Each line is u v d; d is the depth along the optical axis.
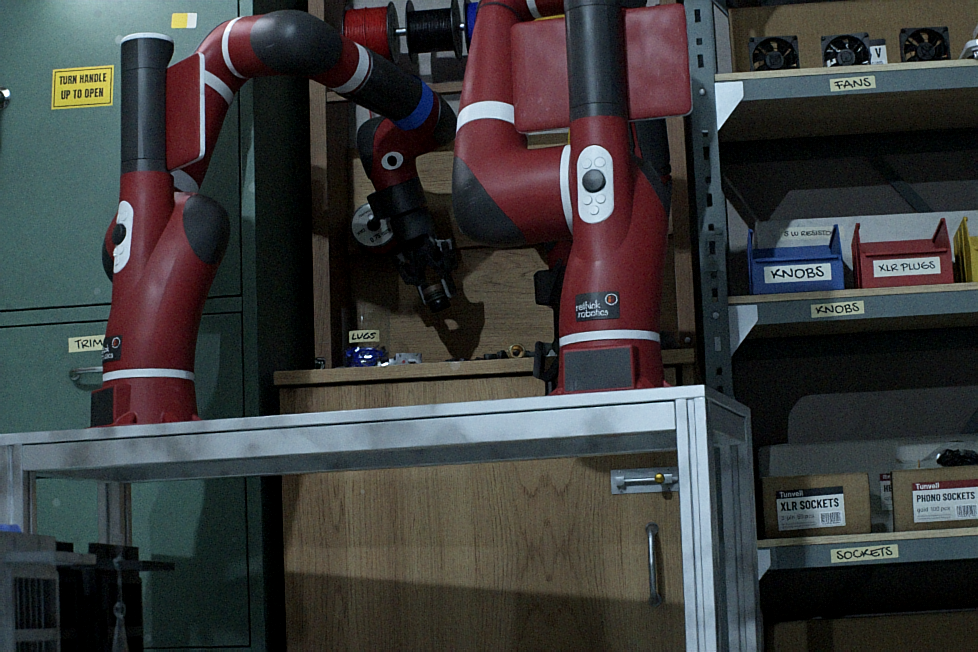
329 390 3.171
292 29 3.026
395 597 3.107
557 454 2.711
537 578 3.077
